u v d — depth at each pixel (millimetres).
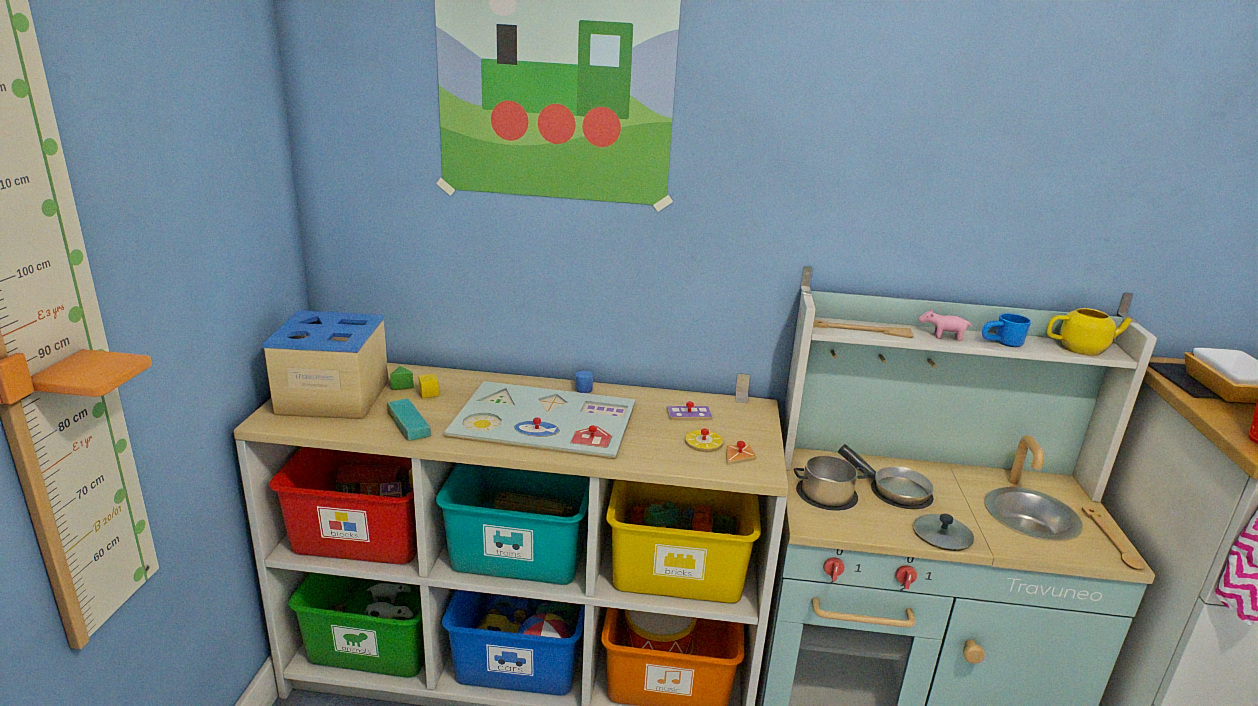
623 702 1557
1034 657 1395
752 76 1364
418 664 1591
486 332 1611
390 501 1407
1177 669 1263
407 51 1410
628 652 1483
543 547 1422
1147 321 1456
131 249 1109
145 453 1177
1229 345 1457
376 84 1439
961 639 1396
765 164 1420
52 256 961
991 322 1396
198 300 1268
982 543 1348
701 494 1641
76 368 967
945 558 1325
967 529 1370
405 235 1548
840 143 1392
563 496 1676
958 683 1436
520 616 1740
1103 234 1404
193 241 1242
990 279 1457
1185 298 1432
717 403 1551
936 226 1430
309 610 1535
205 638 1373
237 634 1473
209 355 1310
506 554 1440
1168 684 1280
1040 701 1431
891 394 1541
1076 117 1334
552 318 1583
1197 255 1400
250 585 1503
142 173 1117
